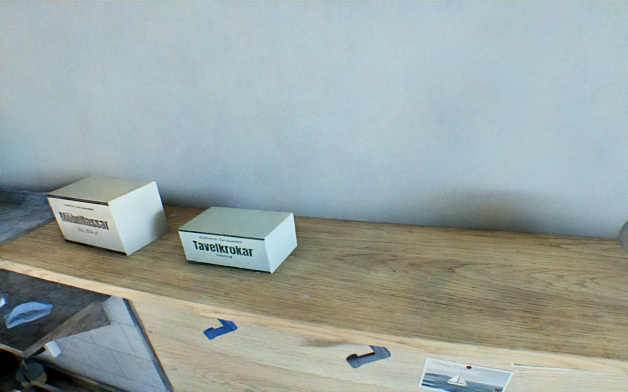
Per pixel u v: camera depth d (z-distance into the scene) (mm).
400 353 721
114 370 1155
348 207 637
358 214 637
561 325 371
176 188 733
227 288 481
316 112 583
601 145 477
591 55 436
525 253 507
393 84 530
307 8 518
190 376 997
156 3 580
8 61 733
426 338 375
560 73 457
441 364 701
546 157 507
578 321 373
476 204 568
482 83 493
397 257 525
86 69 679
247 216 548
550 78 463
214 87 616
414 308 422
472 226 585
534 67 464
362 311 424
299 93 577
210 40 582
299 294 462
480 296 431
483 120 514
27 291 945
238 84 601
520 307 405
